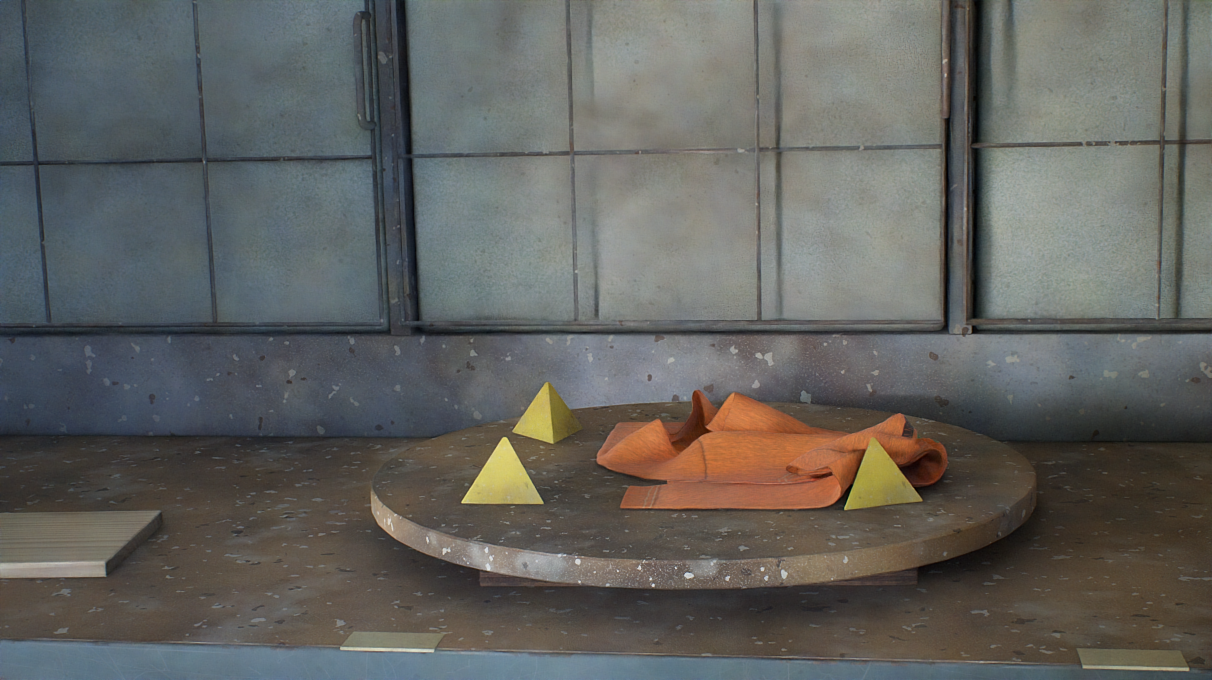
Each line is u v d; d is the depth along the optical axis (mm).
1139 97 1545
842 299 1613
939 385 1602
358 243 1671
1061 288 1582
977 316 1599
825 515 1191
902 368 1605
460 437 1461
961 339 1592
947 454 1355
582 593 1189
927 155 1580
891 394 1610
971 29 1545
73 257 1716
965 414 1603
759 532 1154
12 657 1128
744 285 1624
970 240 1576
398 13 1625
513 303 1659
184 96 1672
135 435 1726
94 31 1674
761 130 1598
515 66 1621
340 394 1688
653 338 1634
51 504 1467
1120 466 1497
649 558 1102
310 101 1655
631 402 1647
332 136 1657
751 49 1587
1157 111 1545
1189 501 1380
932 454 1275
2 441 1716
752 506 1209
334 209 1669
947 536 1141
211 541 1342
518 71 1621
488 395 1666
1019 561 1235
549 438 1432
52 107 1693
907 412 1611
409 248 1663
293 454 1626
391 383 1678
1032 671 1032
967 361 1595
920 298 1602
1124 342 1572
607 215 1632
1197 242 1558
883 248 1600
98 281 1716
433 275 1666
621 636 1101
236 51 1657
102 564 1257
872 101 1579
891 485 1215
